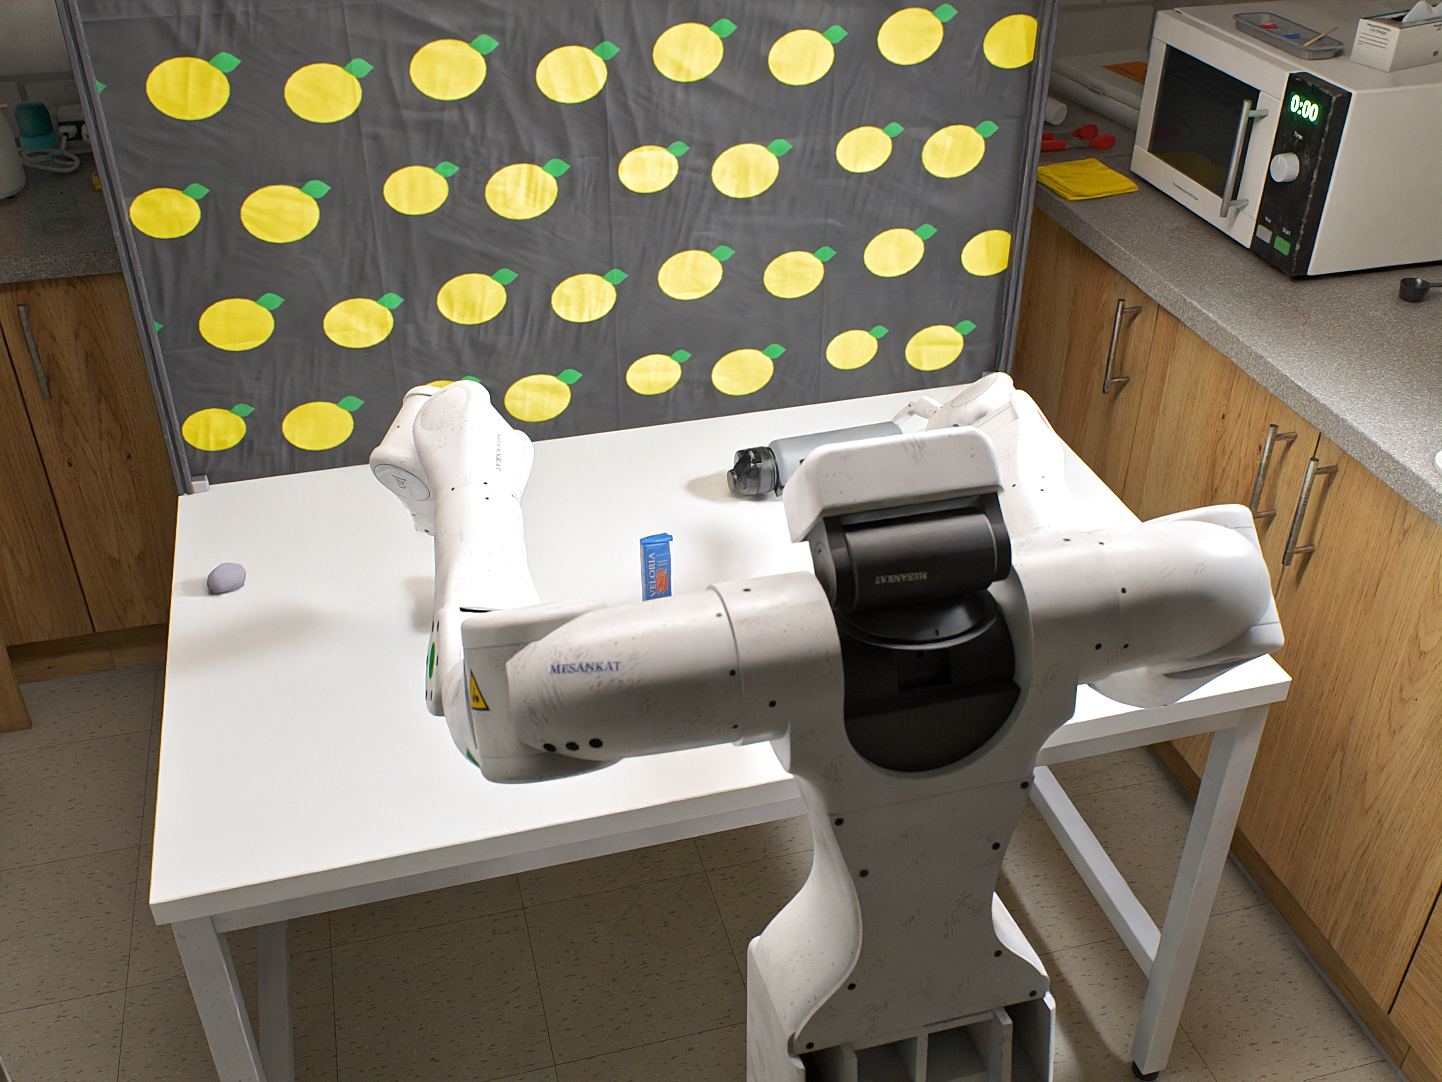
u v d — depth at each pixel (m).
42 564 2.536
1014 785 0.919
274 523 1.867
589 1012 2.121
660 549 1.639
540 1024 2.103
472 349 1.944
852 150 1.939
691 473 1.977
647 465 1.995
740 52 1.822
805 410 2.130
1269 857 2.161
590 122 1.818
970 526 0.867
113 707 2.695
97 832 2.424
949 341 2.152
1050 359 2.625
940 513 0.877
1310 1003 2.139
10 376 2.337
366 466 1.990
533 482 1.956
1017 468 1.398
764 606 0.847
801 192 1.952
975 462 0.878
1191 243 2.264
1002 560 0.872
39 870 2.352
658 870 2.357
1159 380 2.269
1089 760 2.582
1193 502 2.224
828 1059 1.018
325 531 1.852
